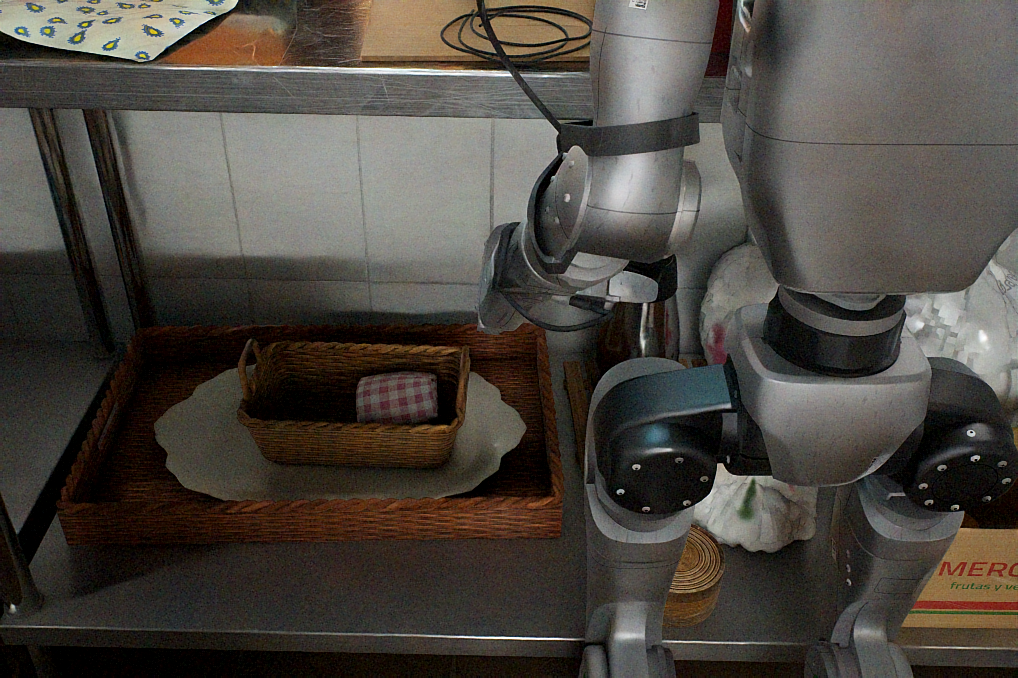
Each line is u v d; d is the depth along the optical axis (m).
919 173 0.588
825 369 0.696
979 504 0.793
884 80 0.550
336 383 1.518
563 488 1.314
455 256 1.615
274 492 1.379
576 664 1.412
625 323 1.459
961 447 0.746
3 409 1.531
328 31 0.857
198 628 1.206
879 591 0.899
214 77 0.793
